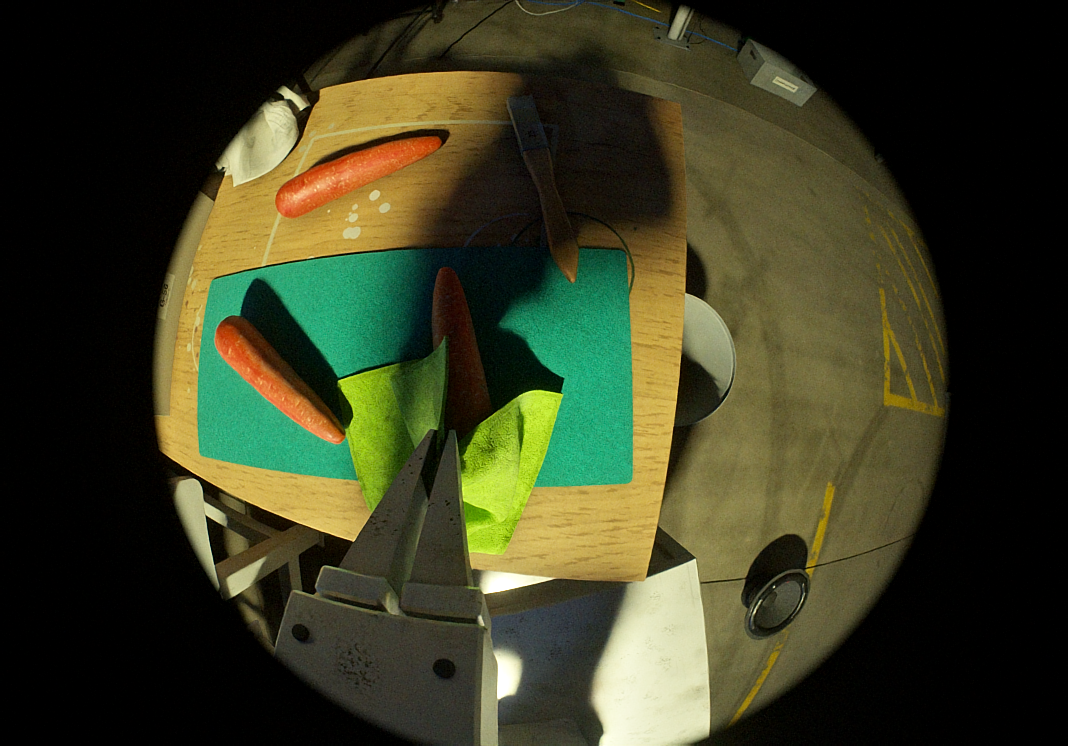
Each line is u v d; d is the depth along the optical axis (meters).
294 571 0.726
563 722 0.250
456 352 0.220
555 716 0.255
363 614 0.078
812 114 1.327
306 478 0.238
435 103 0.275
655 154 0.285
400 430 0.243
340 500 0.239
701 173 1.178
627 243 0.273
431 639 0.076
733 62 1.309
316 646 0.064
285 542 0.707
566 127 0.281
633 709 0.261
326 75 1.115
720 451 1.085
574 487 0.254
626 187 0.279
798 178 1.233
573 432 0.254
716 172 1.186
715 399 0.767
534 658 0.262
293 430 0.237
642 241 0.275
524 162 0.274
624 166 0.281
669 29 1.301
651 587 0.277
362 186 0.254
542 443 0.250
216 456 0.226
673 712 0.263
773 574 0.996
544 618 0.268
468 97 0.278
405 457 0.242
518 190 0.271
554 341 0.259
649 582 0.277
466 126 0.274
